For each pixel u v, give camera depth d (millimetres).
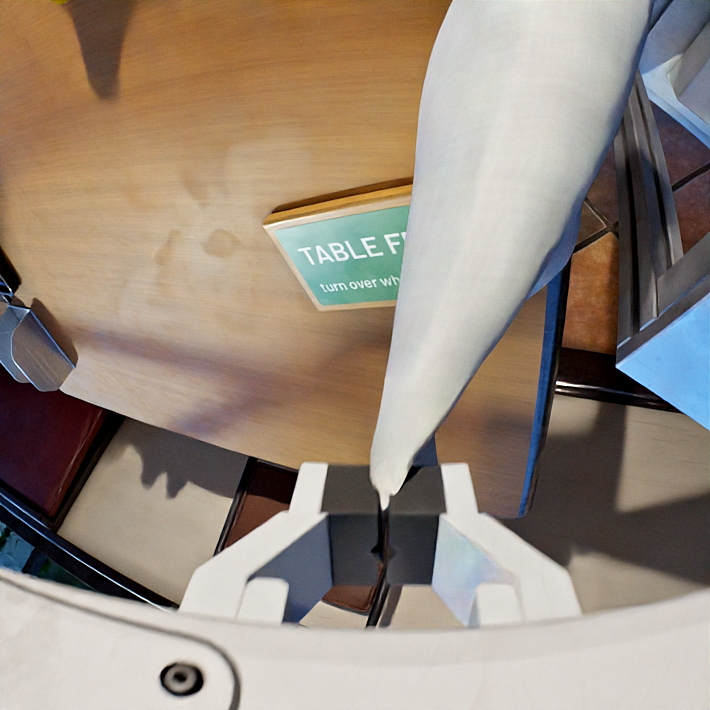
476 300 96
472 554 75
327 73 236
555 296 293
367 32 212
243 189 316
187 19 231
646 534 967
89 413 1390
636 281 345
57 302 543
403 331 103
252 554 72
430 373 93
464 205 104
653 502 1011
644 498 1024
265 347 445
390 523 84
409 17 200
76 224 410
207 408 591
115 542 1196
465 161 109
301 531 78
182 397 596
